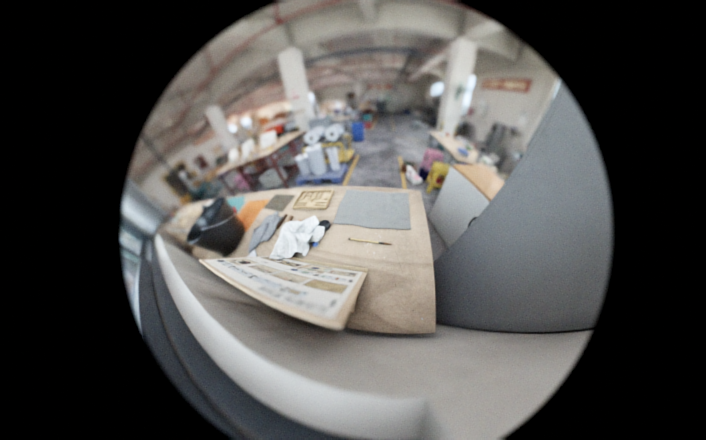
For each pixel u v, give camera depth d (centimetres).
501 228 29.3
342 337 27.7
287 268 33.2
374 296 39.5
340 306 17.3
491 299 28.8
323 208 62.4
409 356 17.6
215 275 42.9
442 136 168.8
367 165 243.2
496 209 31.6
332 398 6.6
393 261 46.2
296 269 34.1
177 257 23.5
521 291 18.5
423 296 38.1
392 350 21.2
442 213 128.5
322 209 63.2
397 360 16.0
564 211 9.0
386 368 13.1
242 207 73.4
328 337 25.2
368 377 10.4
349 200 65.6
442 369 11.1
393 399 6.5
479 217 41.6
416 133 417.0
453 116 231.6
